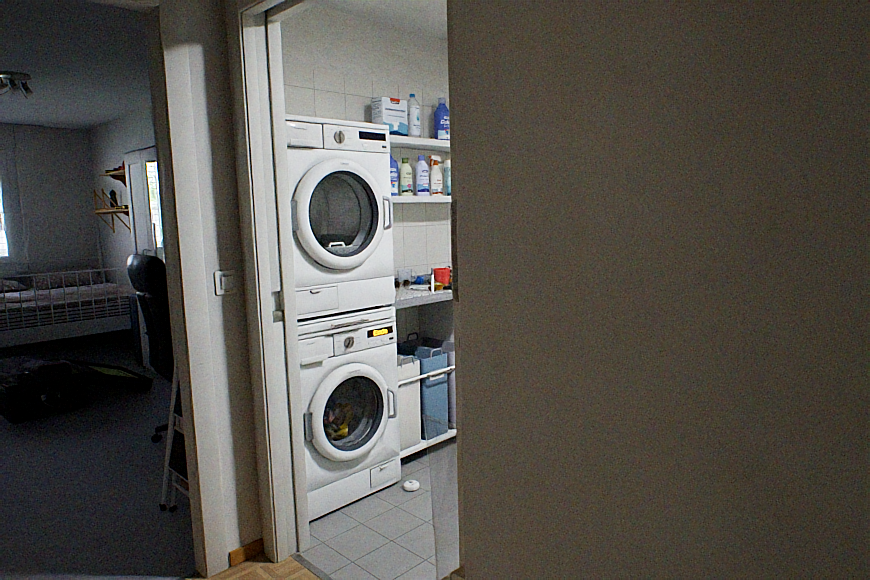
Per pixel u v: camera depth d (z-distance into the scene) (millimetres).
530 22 517
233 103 2125
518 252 554
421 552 2327
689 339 449
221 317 2168
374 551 2342
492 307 585
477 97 568
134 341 5294
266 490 2259
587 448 525
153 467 3186
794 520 411
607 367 502
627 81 461
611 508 514
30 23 3239
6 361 4257
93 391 4631
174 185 2003
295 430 2292
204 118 2069
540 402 556
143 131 5889
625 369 490
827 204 377
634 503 498
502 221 564
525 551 590
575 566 548
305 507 2352
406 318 3716
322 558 2303
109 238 7023
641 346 478
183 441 2576
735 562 443
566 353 529
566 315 525
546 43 508
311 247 2401
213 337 2152
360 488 2740
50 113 5956
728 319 427
